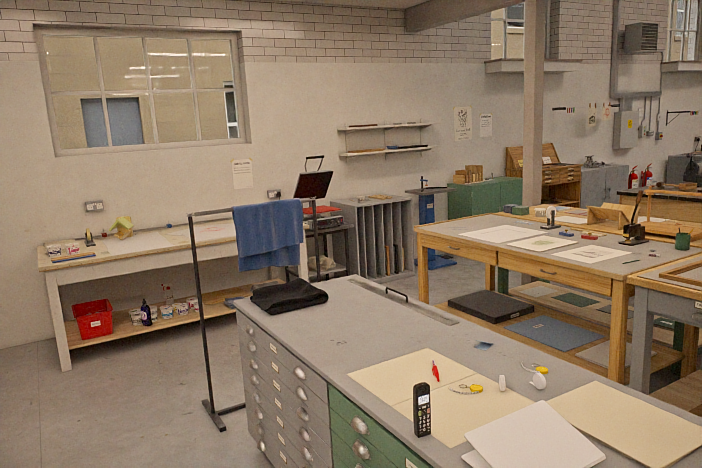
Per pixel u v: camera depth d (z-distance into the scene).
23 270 4.662
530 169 5.000
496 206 6.779
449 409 1.683
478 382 1.843
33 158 4.571
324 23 5.716
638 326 2.809
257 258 3.359
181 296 5.394
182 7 4.982
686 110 9.366
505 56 7.300
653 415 1.566
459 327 2.331
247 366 2.838
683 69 8.654
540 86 4.858
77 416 3.467
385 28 6.098
